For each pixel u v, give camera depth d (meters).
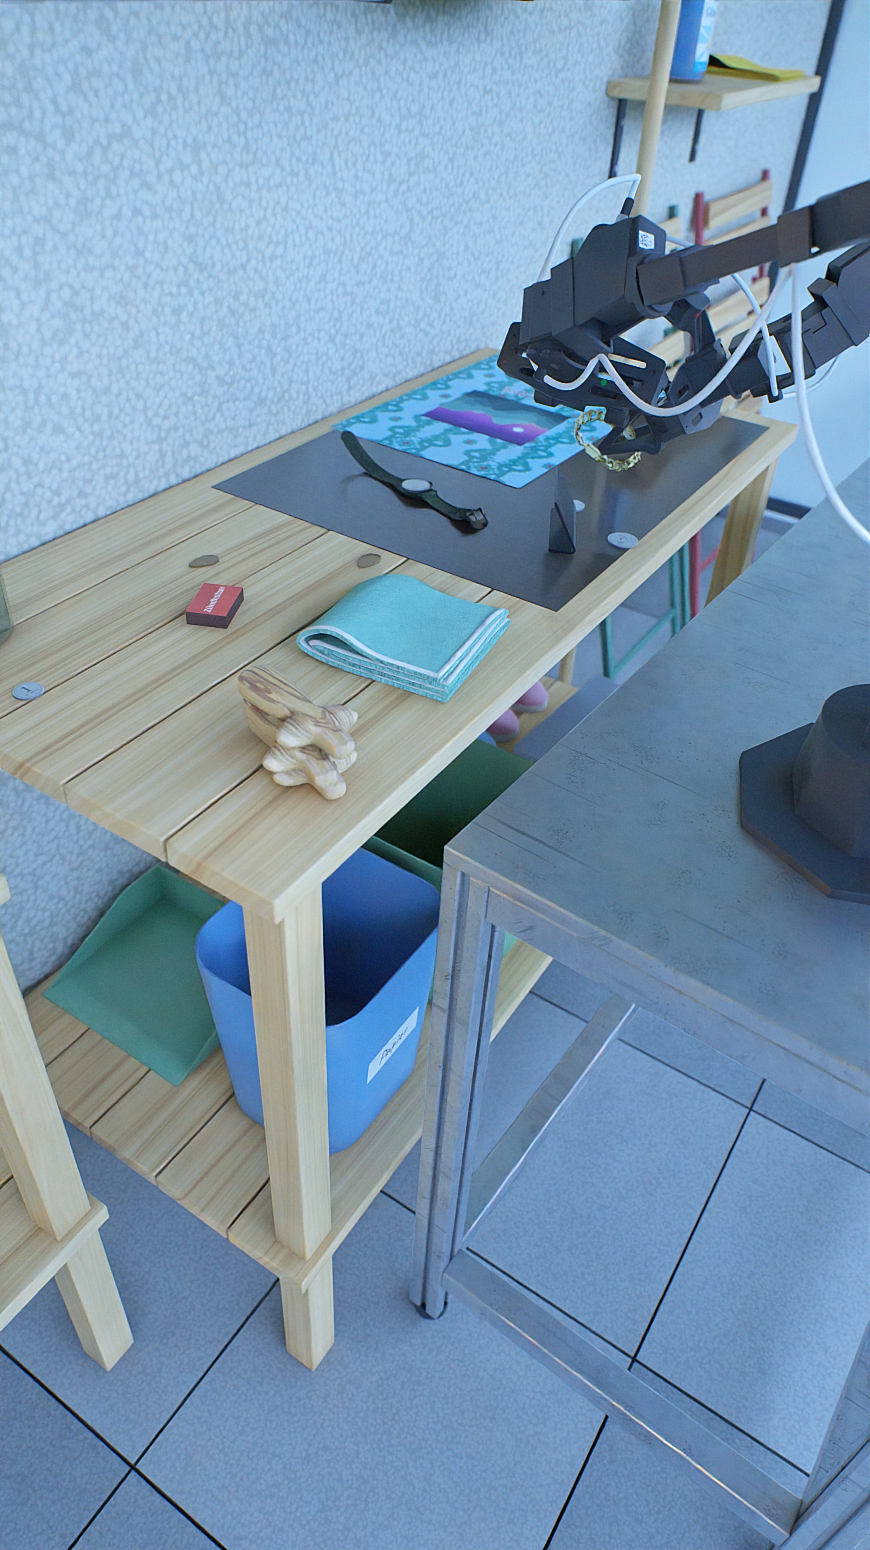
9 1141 0.864
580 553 1.029
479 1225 1.184
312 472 1.147
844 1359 1.202
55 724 0.768
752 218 2.348
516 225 1.507
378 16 1.109
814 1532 0.912
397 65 1.163
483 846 0.742
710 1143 1.411
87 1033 1.181
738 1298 1.250
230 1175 1.056
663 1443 1.006
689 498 1.150
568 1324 1.215
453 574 0.981
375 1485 1.079
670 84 1.558
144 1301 1.210
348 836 0.692
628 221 0.722
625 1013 1.404
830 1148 1.415
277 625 0.893
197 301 1.048
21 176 0.839
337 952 1.188
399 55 1.160
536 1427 1.129
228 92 0.981
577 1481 1.105
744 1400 1.162
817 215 0.607
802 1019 0.636
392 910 1.103
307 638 0.855
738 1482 0.979
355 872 1.107
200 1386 1.143
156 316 1.011
